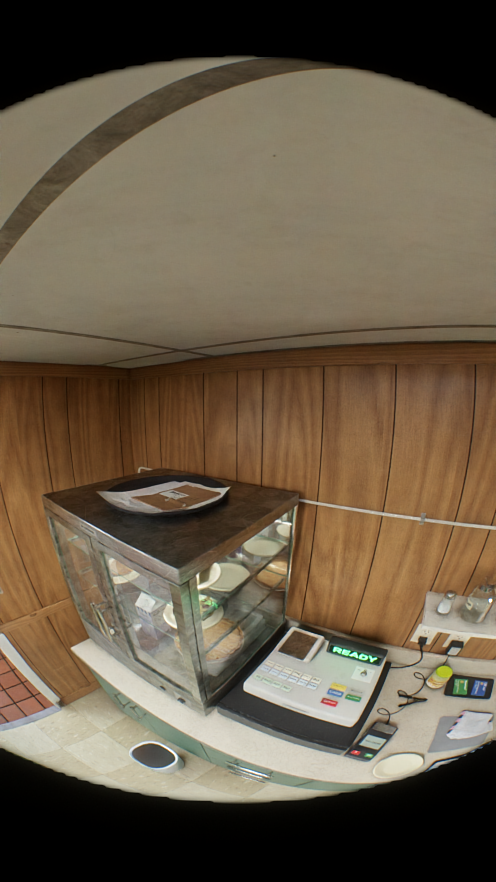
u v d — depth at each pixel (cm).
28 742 41.4
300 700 50.8
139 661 65.0
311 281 33.2
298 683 57.5
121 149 10.3
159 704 57.2
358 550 81.5
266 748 39.2
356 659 64.7
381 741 34.0
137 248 24.3
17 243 19.6
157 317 50.3
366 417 76.8
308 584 92.5
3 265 23.3
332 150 10.7
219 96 6.2
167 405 119.8
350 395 78.6
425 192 13.2
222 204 17.6
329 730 40.8
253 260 27.9
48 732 58.8
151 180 14.1
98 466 122.3
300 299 40.5
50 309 40.7
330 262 27.4
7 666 105.6
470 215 14.4
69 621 105.3
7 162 8.3
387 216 17.4
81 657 74.3
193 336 68.4
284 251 25.6
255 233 22.2
